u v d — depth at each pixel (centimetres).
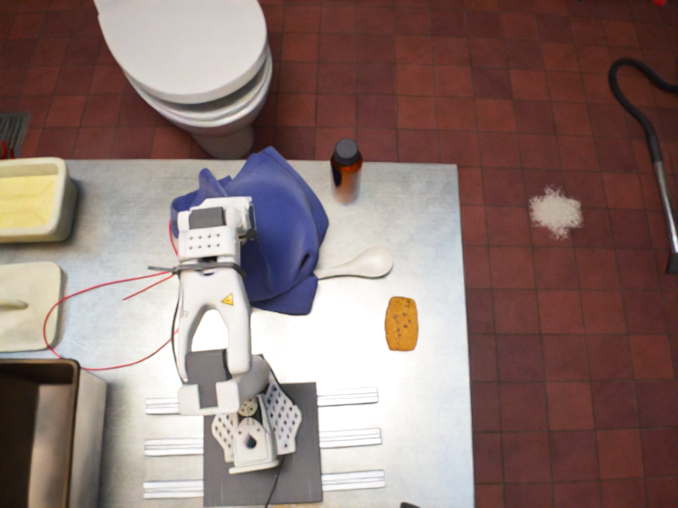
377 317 68.6
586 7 204.2
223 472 59.5
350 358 66.8
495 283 163.5
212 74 119.7
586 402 150.7
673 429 147.5
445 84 189.6
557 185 175.5
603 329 158.3
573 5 204.4
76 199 74.5
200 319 43.1
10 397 59.5
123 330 67.9
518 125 183.7
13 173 70.5
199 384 39.5
